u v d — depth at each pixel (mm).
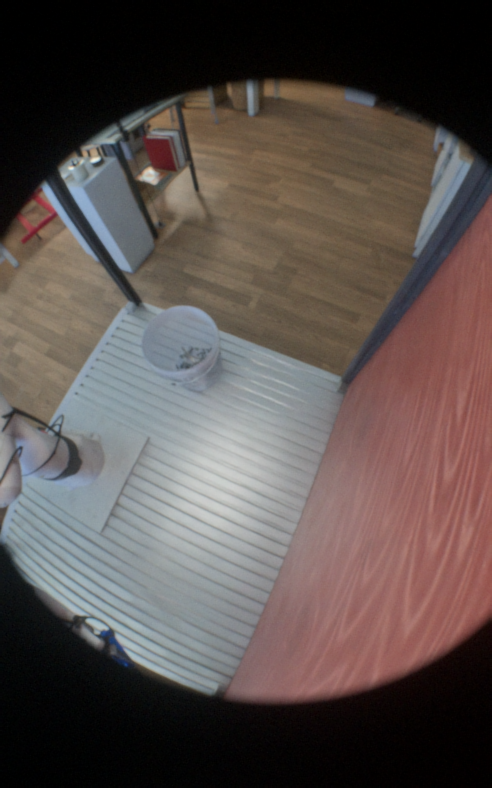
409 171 2573
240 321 1941
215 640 639
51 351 1859
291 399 852
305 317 1957
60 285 2052
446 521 158
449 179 1578
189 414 834
